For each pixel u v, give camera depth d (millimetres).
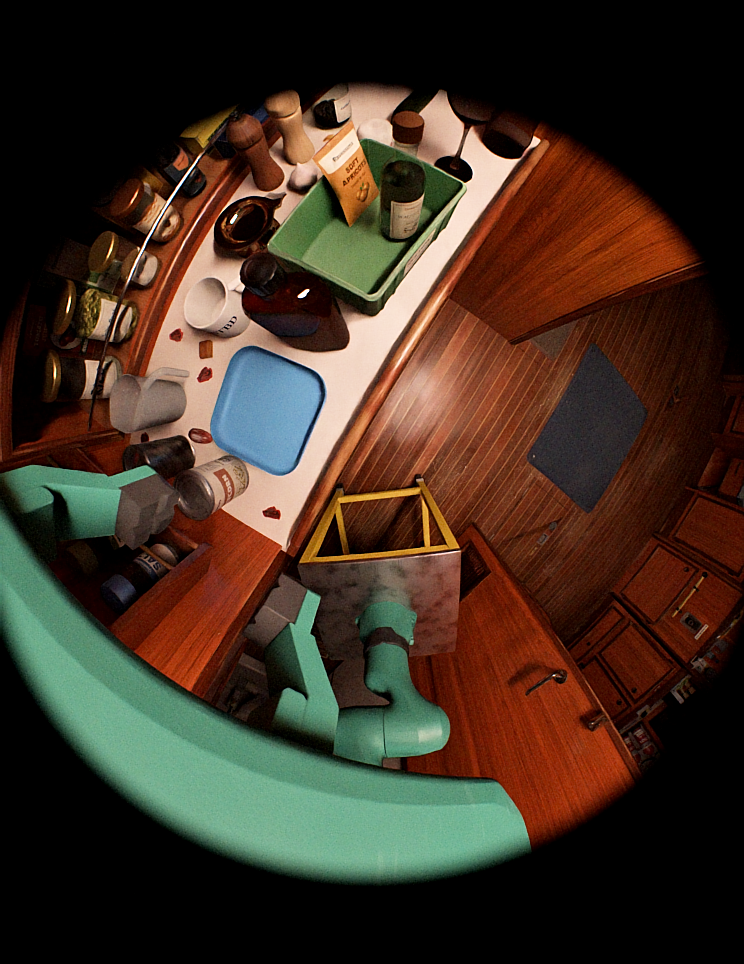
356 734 339
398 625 611
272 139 210
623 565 1479
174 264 264
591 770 246
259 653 1858
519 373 1140
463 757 503
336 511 1184
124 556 233
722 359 895
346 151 167
